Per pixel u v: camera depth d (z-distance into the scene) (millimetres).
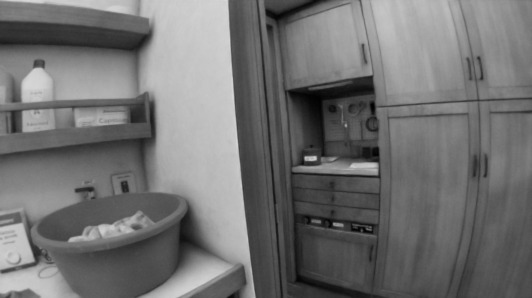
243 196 477
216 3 457
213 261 539
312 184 1458
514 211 702
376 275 1214
